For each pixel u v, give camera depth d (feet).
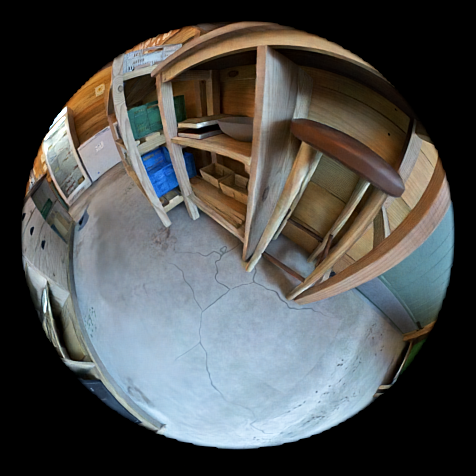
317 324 1.574
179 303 1.789
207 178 1.881
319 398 0.628
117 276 1.912
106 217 2.824
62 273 1.090
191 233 2.526
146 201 3.105
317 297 1.295
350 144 0.336
